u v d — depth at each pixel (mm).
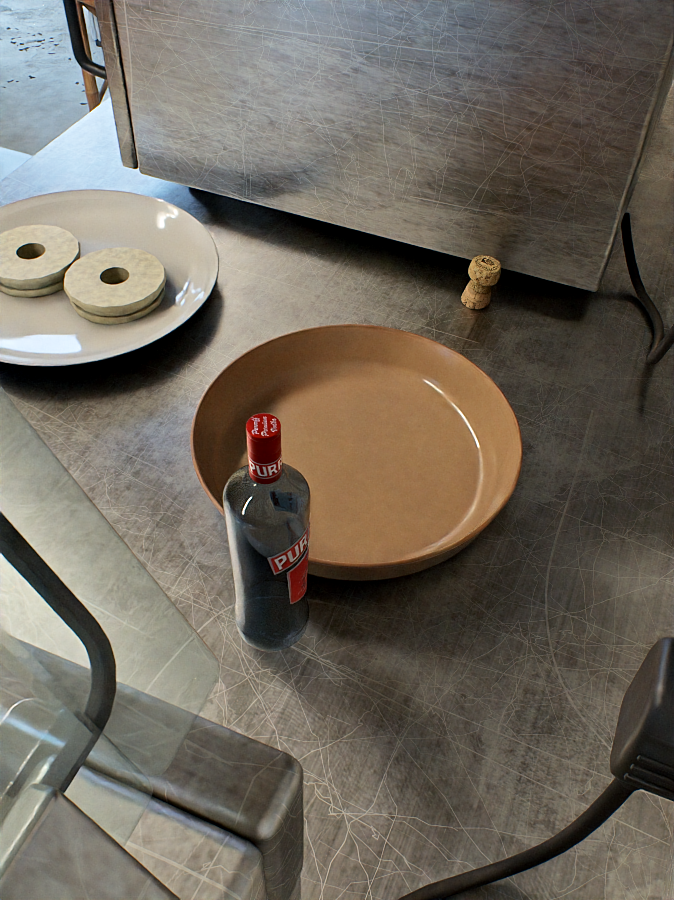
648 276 701
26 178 775
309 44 609
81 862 141
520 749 433
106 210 722
